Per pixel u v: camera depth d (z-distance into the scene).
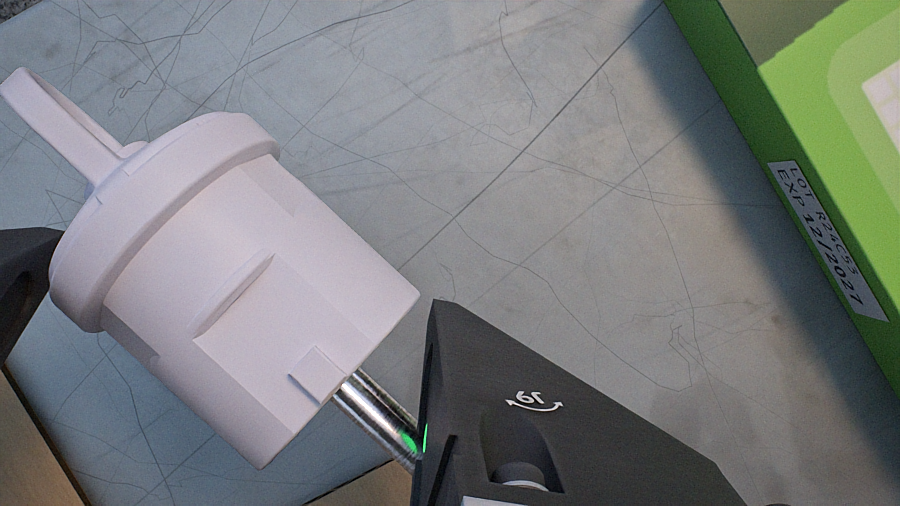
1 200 0.178
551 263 0.183
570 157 0.182
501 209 0.182
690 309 0.185
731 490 0.085
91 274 0.104
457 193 0.181
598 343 0.185
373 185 0.181
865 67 0.158
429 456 0.098
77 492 0.180
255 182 0.112
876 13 0.157
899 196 0.160
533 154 0.181
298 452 0.184
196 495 0.184
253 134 0.116
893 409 0.189
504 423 0.092
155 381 0.182
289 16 0.177
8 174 0.177
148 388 0.182
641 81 0.181
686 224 0.184
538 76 0.180
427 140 0.180
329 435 0.184
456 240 0.182
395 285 0.117
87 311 0.109
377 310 0.111
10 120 0.177
